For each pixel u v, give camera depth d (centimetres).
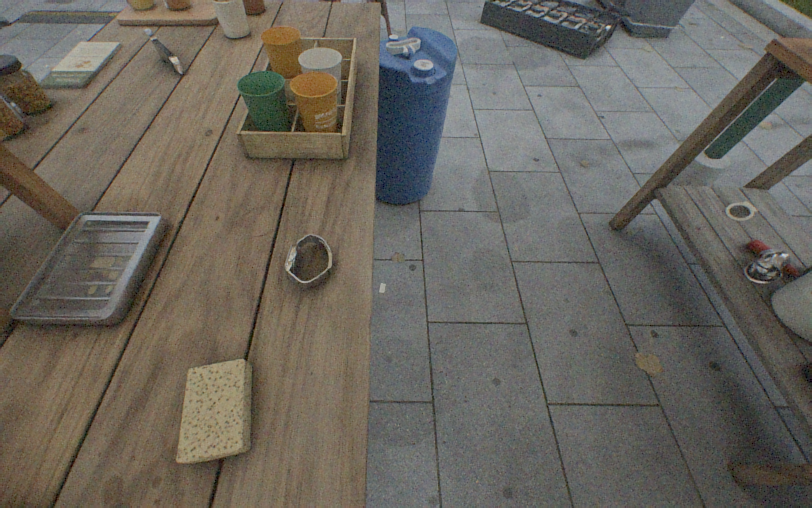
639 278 140.6
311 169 56.4
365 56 79.0
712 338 125.9
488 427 108.0
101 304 41.7
